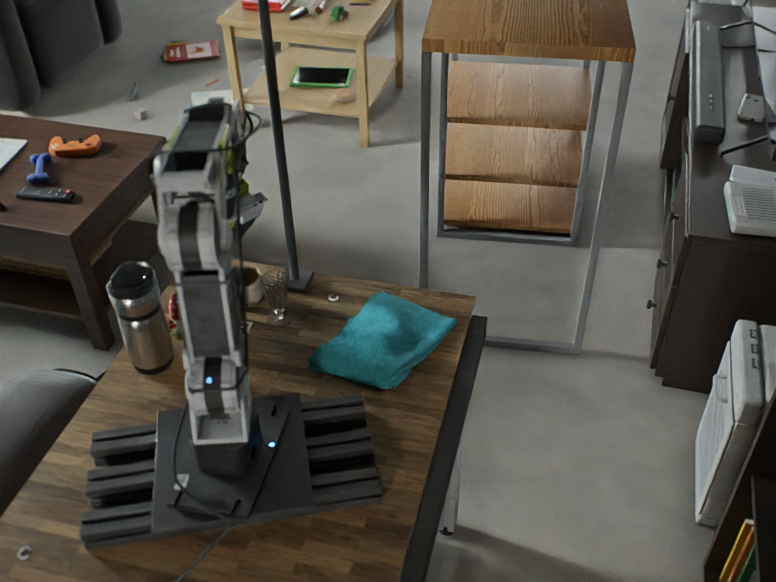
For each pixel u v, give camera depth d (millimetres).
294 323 1557
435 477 1288
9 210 2349
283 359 1484
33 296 2591
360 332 1514
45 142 2639
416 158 3434
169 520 1173
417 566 1171
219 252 1059
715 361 2315
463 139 3045
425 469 1297
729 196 2141
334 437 1295
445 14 2070
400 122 3668
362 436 1296
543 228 2954
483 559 2012
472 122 2721
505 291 2780
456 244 2981
